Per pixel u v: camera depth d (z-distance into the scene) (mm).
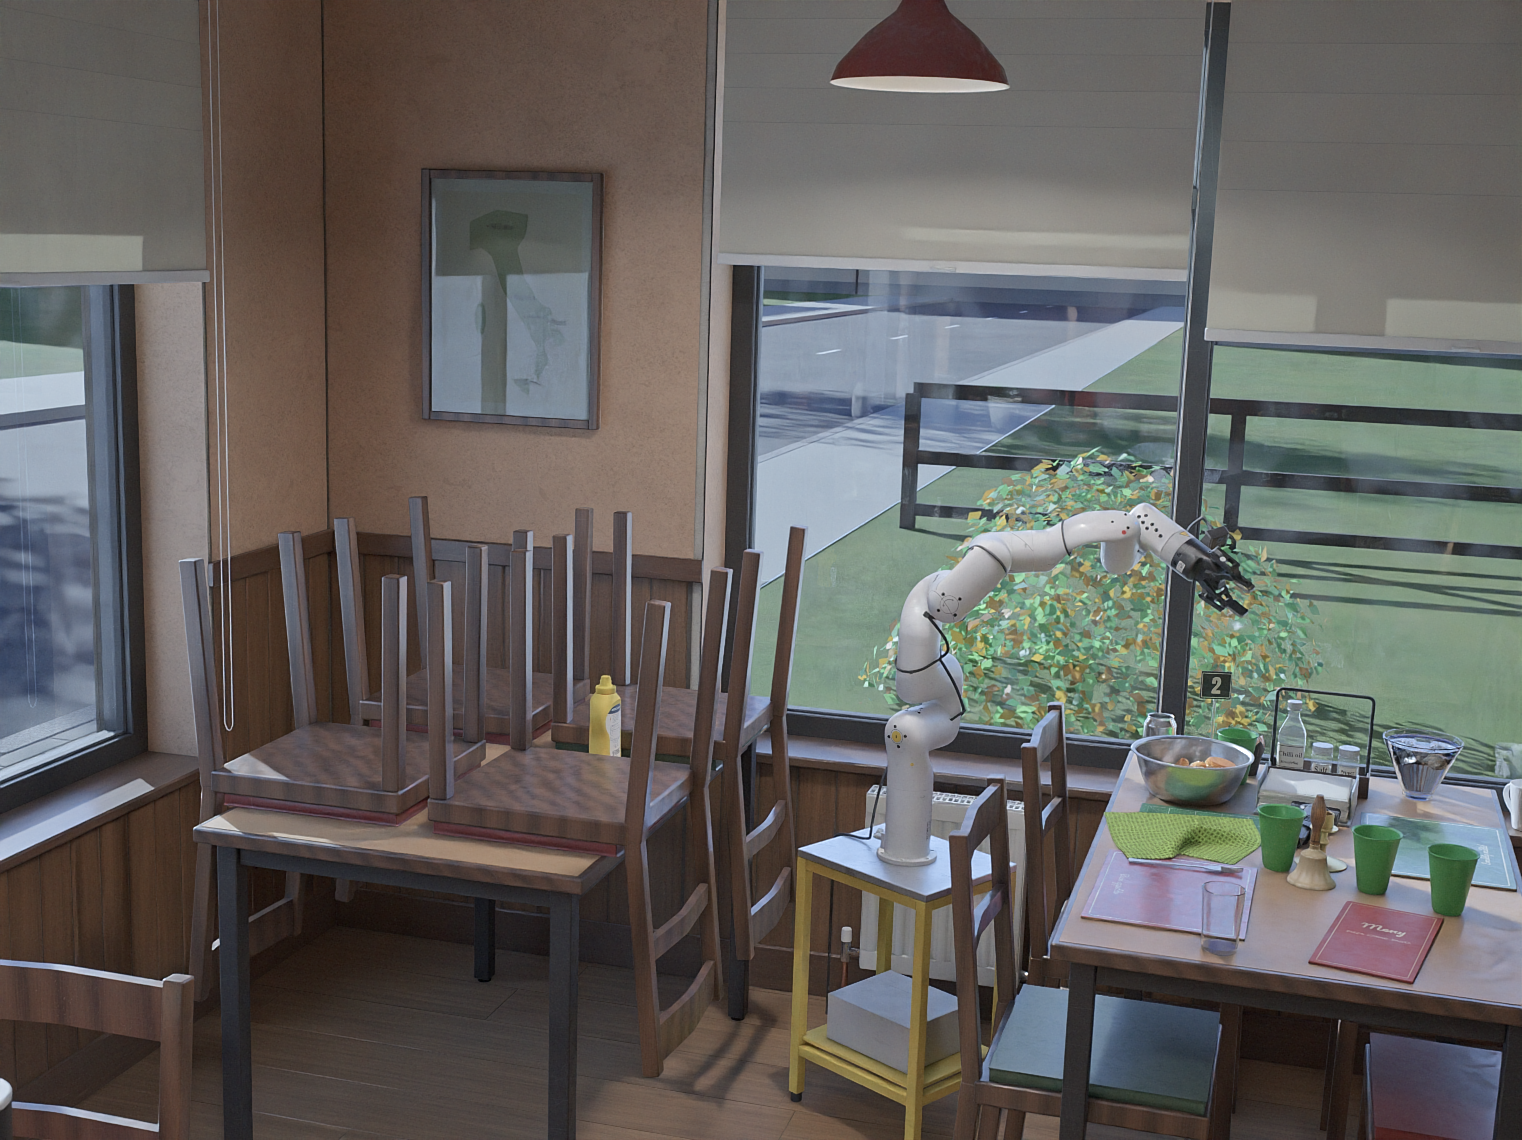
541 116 4306
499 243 4371
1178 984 2873
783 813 4069
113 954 3903
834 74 3228
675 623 4424
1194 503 4200
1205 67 4048
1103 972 2905
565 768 3495
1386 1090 3028
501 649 4565
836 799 4388
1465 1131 2895
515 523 4500
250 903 4425
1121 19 3880
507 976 4529
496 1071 4016
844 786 4374
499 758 3547
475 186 4364
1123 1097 3007
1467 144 3734
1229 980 2807
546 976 4536
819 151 4100
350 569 3903
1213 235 3898
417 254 4452
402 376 4517
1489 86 3706
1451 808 3654
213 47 3992
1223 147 3864
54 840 3642
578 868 3145
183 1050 2341
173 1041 2335
